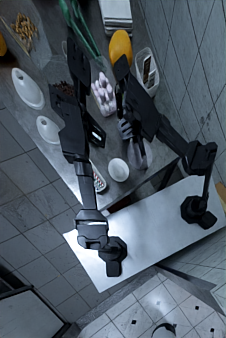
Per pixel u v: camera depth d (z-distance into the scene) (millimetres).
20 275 1427
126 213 830
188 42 1035
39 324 1261
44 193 1411
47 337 1251
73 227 1474
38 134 635
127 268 856
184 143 485
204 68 1012
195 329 1843
